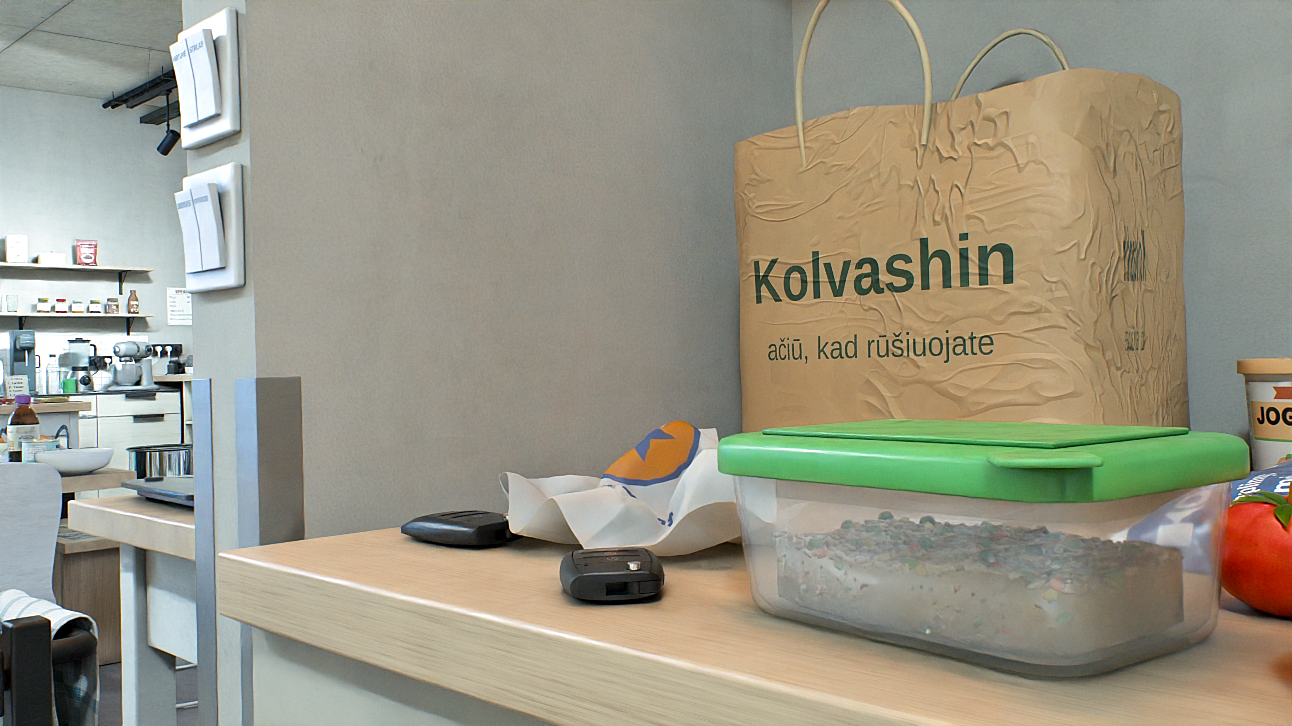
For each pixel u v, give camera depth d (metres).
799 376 0.845
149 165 8.691
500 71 0.893
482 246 0.878
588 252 0.950
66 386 7.932
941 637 0.406
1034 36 0.904
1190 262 0.864
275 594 0.628
